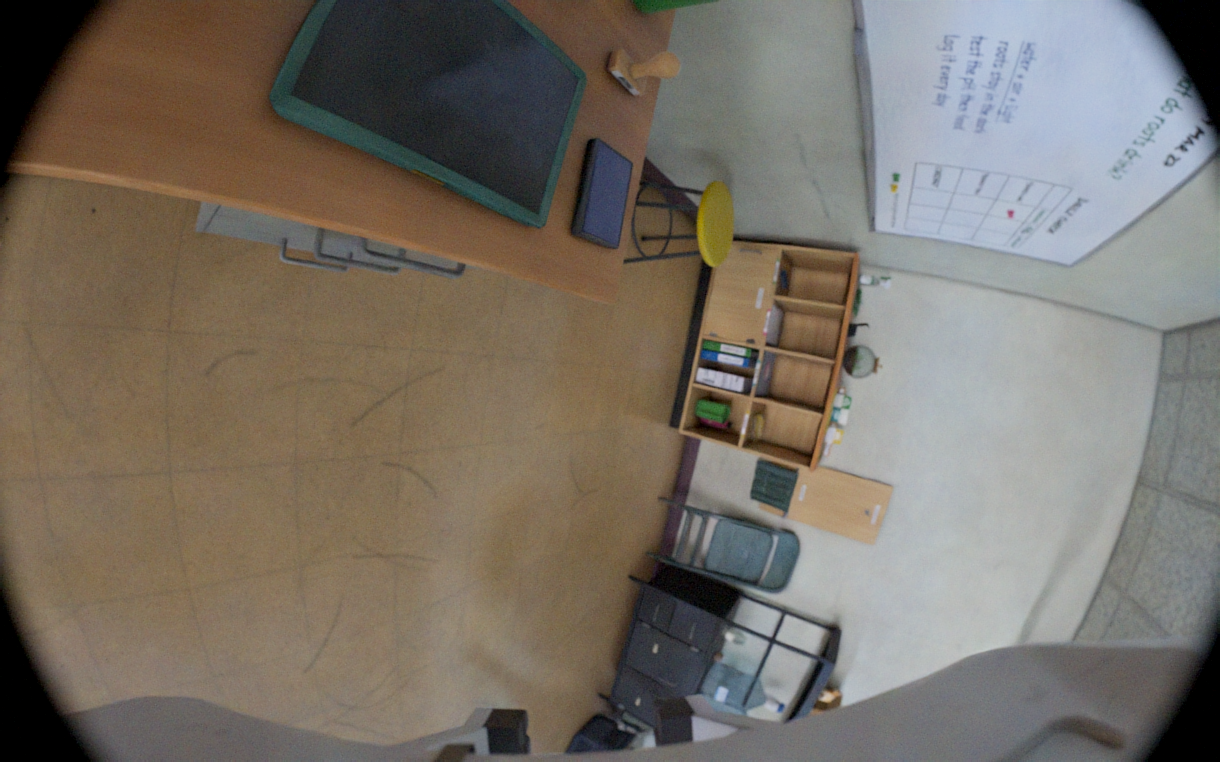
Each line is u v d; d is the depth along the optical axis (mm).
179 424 608
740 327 2323
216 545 693
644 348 2134
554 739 2356
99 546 451
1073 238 996
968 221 1265
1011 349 1805
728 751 54
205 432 659
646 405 2291
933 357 2065
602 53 384
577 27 345
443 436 1232
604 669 2738
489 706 1680
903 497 2137
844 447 2349
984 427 1890
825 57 759
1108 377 1454
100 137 96
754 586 2519
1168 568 854
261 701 772
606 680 2833
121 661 452
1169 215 565
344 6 171
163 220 504
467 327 1222
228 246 632
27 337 305
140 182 125
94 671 380
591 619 2353
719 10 702
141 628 514
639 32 422
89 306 413
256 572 781
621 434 2136
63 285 358
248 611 760
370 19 188
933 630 1952
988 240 1340
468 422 1305
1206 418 807
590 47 368
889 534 2168
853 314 2284
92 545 437
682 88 1052
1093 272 1151
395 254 595
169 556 593
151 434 557
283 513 837
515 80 297
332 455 936
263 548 796
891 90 772
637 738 2593
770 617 2541
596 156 405
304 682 896
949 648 1877
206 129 146
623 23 395
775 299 2240
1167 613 748
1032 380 1733
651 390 2300
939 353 2045
